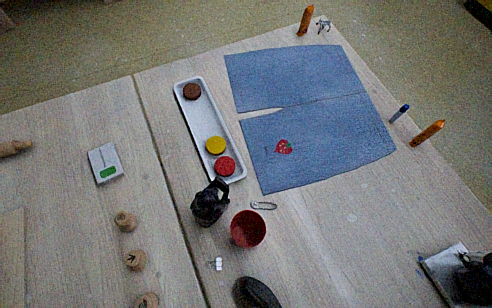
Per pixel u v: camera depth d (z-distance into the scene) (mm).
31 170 747
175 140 782
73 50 1741
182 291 615
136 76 885
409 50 1713
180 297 610
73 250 656
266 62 902
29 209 700
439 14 1851
